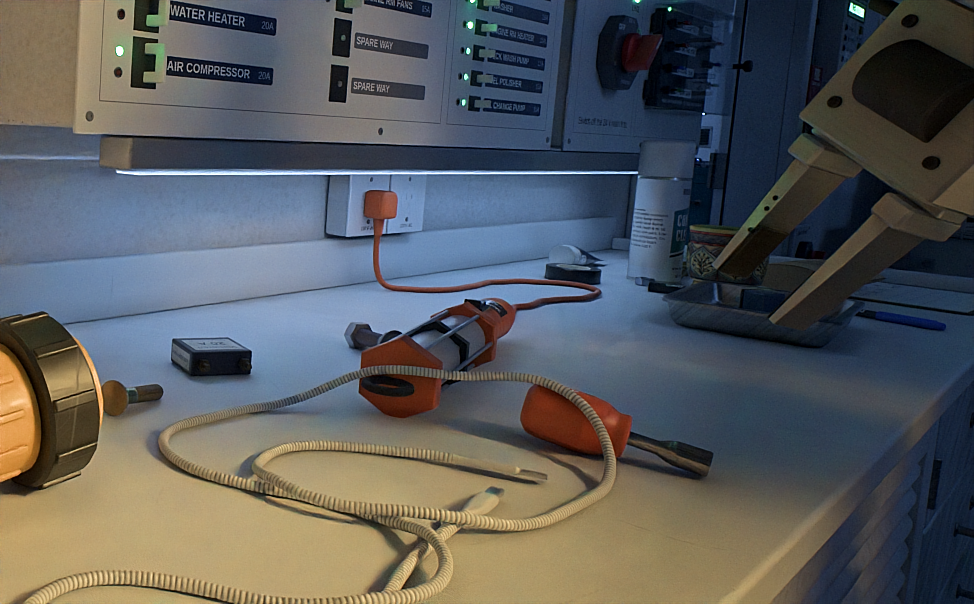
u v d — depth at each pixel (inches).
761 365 31.25
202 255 36.97
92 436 17.14
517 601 14.42
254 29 30.13
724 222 96.07
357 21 33.81
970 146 15.05
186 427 21.91
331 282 43.04
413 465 20.21
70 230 33.15
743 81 94.42
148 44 26.95
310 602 13.53
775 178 92.60
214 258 37.47
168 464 19.62
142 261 34.81
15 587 14.16
